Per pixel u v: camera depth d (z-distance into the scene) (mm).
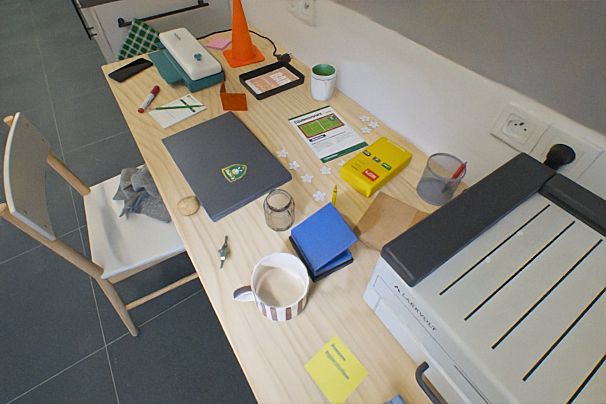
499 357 409
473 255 505
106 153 1967
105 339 1253
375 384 532
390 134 953
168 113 1030
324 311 612
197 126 953
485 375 401
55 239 812
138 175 1135
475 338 424
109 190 1188
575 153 579
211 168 836
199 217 764
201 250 704
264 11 1344
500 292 465
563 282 473
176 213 773
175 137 921
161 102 1083
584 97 544
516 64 612
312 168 865
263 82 1136
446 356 458
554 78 569
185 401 1114
